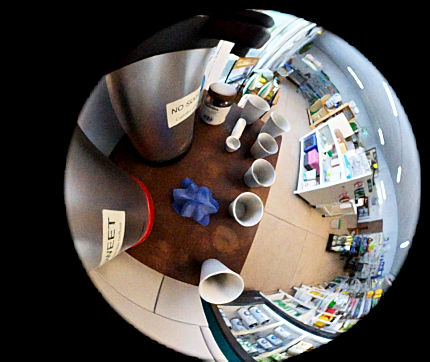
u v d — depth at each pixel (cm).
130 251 11.5
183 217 19.1
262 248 105.7
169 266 14.9
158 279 14.7
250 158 29.0
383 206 258.7
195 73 6.3
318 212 168.0
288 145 165.3
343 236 235.1
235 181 25.7
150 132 9.4
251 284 89.7
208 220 20.3
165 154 15.8
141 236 11.6
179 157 19.7
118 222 5.4
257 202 21.5
